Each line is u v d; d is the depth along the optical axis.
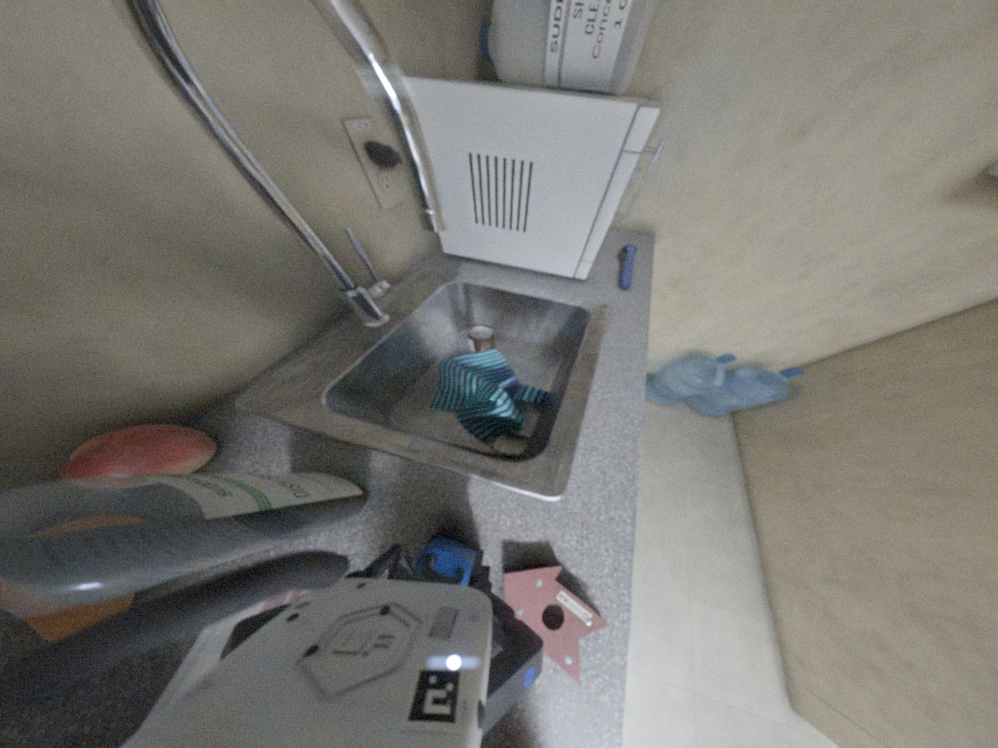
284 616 0.093
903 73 0.410
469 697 0.070
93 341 0.201
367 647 0.081
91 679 0.164
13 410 0.182
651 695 0.708
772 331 0.966
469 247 0.521
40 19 0.142
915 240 0.602
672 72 0.470
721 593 0.865
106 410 0.222
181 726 0.058
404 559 0.174
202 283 0.246
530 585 0.198
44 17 0.143
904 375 0.773
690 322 1.035
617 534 0.238
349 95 0.297
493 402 0.419
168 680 0.166
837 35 0.396
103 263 0.191
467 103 0.312
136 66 0.173
